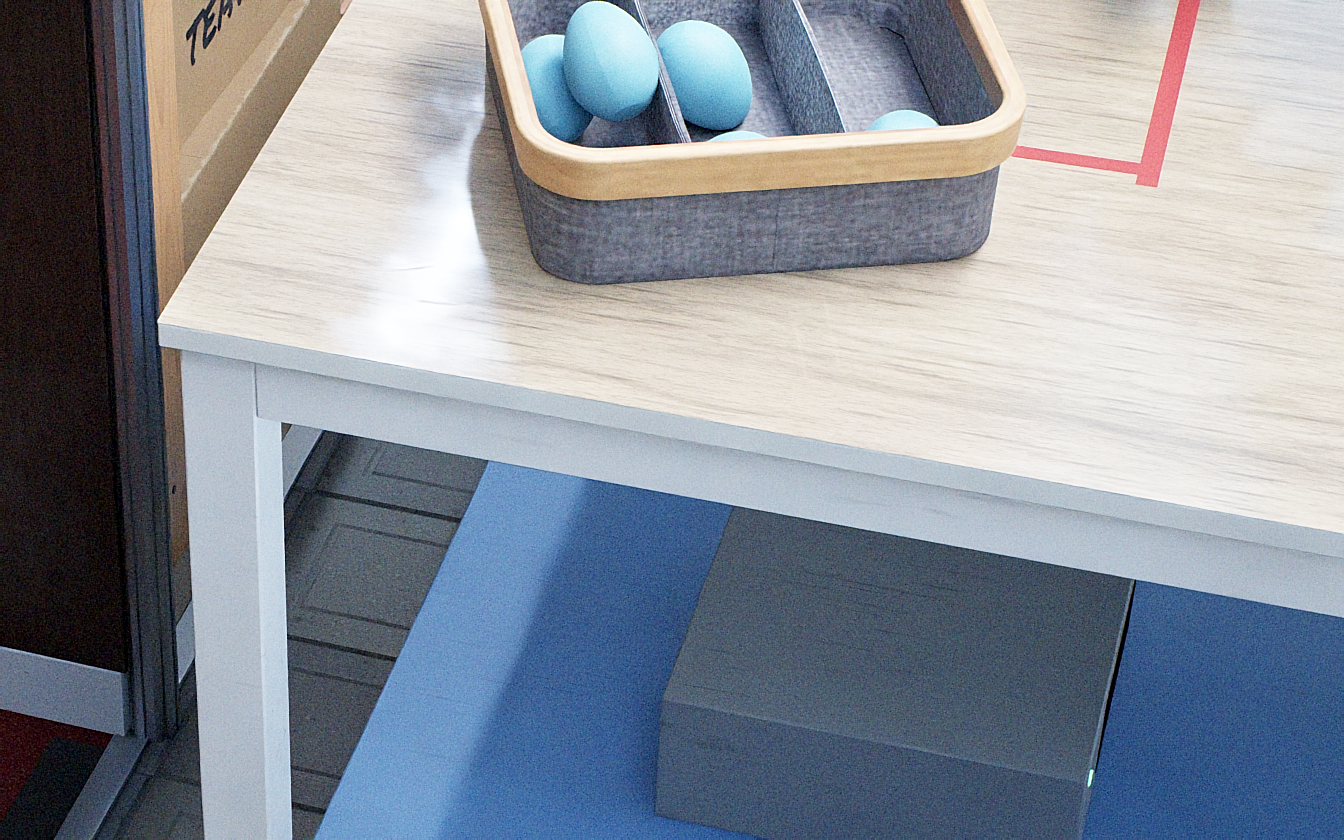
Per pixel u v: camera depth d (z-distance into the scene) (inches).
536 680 104.56
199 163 126.41
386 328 84.17
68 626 114.84
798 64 89.63
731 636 99.05
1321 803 99.77
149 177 103.58
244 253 86.73
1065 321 83.78
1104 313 84.00
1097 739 95.95
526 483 111.83
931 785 95.96
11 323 107.68
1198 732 102.17
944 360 82.69
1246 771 100.86
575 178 82.99
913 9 92.29
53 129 102.55
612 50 86.61
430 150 90.12
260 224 87.70
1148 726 102.41
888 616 99.57
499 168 89.41
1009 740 95.48
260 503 87.82
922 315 84.10
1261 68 92.27
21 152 103.47
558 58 88.71
